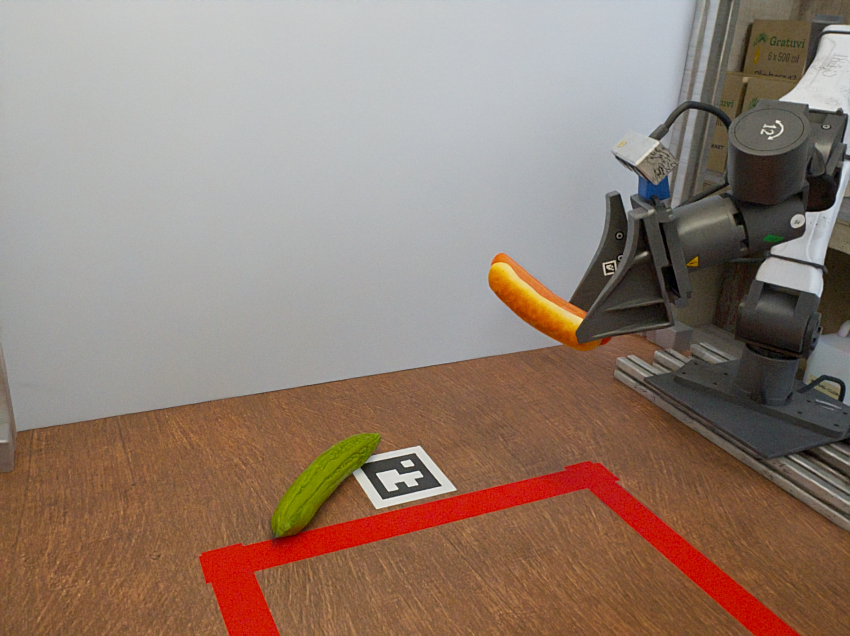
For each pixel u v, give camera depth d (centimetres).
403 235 94.5
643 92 102.7
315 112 83.8
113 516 70.2
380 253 94.0
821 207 64.5
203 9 75.0
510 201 99.7
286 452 81.9
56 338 80.5
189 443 82.4
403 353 101.2
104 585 62.0
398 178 91.3
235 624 59.0
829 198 63.1
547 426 90.6
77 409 84.4
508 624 60.8
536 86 95.0
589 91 98.8
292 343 93.2
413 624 60.2
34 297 78.0
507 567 67.0
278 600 61.7
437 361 104.2
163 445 81.7
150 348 85.5
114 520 69.7
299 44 80.3
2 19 68.0
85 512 70.5
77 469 76.7
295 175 85.5
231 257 85.7
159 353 86.2
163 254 82.2
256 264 87.4
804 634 61.7
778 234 62.2
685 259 62.8
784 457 81.4
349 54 83.1
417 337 101.2
